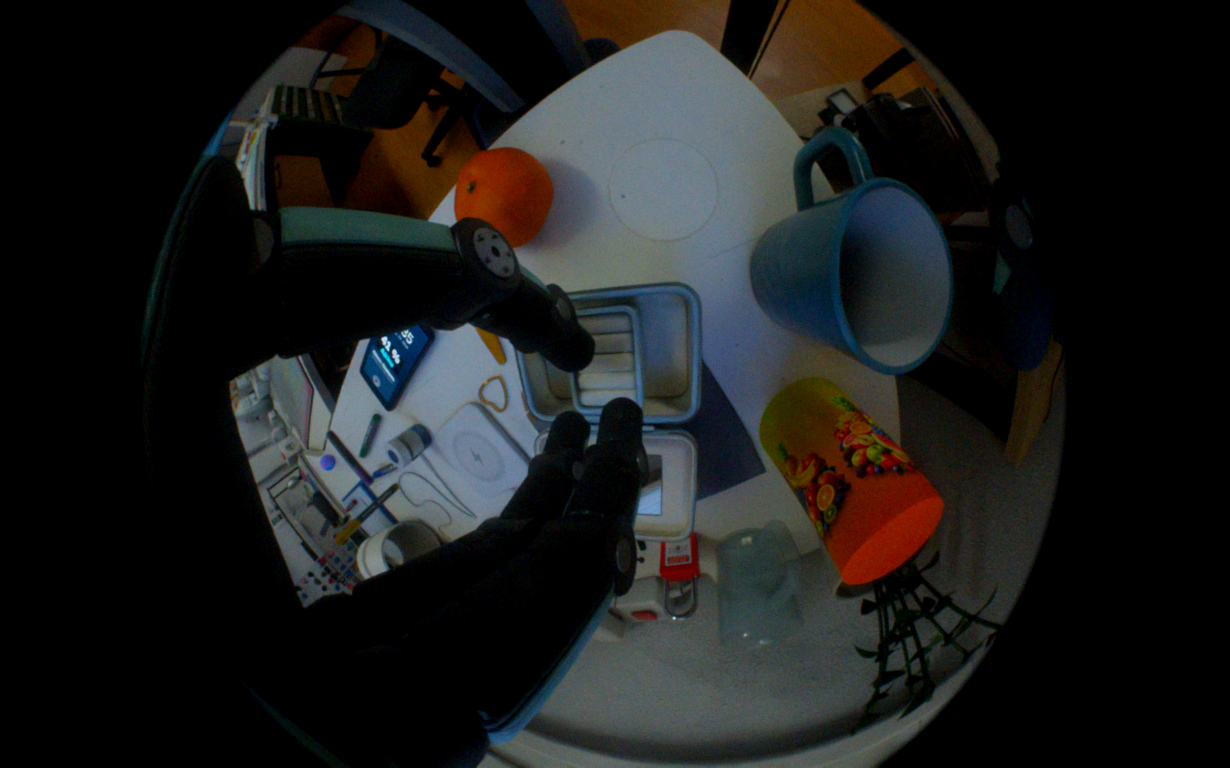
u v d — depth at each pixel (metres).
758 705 0.123
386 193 0.867
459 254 0.056
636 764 0.095
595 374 0.152
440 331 0.215
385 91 0.290
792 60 0.353
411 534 0.393
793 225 0.093
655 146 0.130
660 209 0.147
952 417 0.182
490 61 0.270
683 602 0.297
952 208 0.198
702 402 0.191
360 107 0.304
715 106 0.108
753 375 0.177
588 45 0.361
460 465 0.267
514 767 0.113
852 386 0.160
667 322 0.156
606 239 0.161
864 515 0.076
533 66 0.330
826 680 0.104
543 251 0.172
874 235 0.085
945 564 0.090
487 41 0.209
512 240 0.142
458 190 0.124
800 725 0.076
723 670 0.183
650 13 0.370
